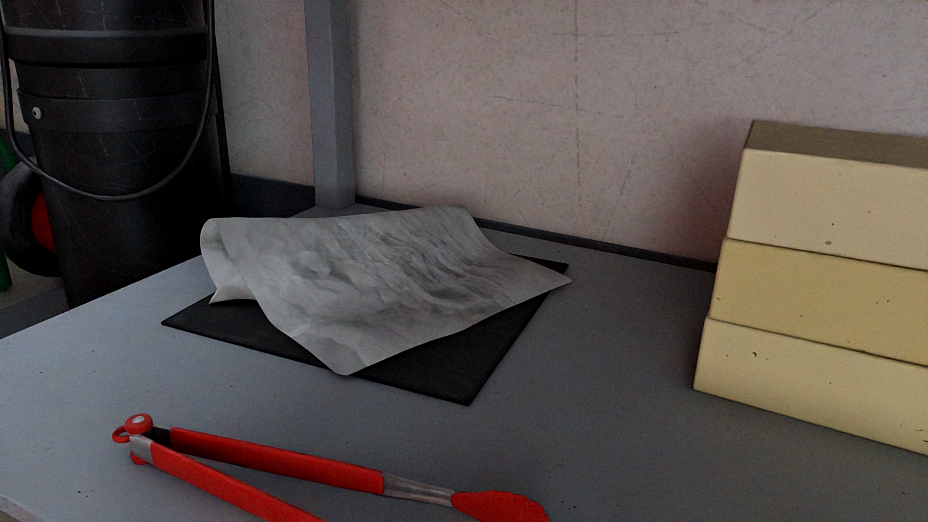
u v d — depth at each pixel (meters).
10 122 0.785
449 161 0.911
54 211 0.842
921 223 0.427
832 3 0.661
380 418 0.489
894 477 0.447
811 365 0.484
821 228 0.452
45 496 0.408
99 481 0.421
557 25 0.786
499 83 0.842
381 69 0.910
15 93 1.277
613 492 0.426
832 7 0.662
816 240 0.455
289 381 0.530
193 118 0.843
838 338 0.470
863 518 0.412
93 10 0.737
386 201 0.972
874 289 0.450
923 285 0.436
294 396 0.511
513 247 0.808
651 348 0.595
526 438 0.473
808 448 0.473
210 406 0.496
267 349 0.567
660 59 0.749
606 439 0.475
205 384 0.522
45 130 0.793
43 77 0.764
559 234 0.869
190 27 0.820
